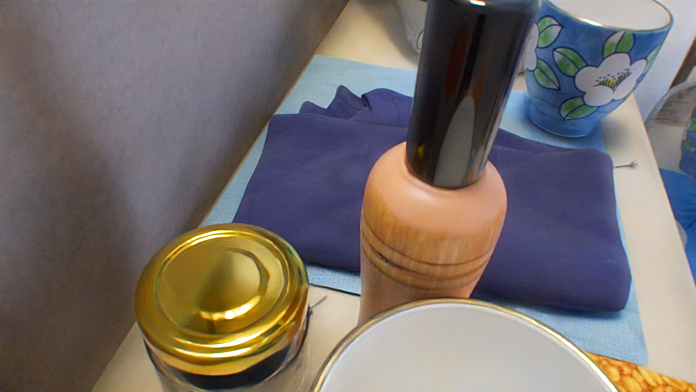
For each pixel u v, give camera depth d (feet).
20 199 0.475
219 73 0.841
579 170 0.903
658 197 0.989
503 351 0.462
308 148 0.956
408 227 0.422
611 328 0.751
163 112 0.695
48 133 0.492
